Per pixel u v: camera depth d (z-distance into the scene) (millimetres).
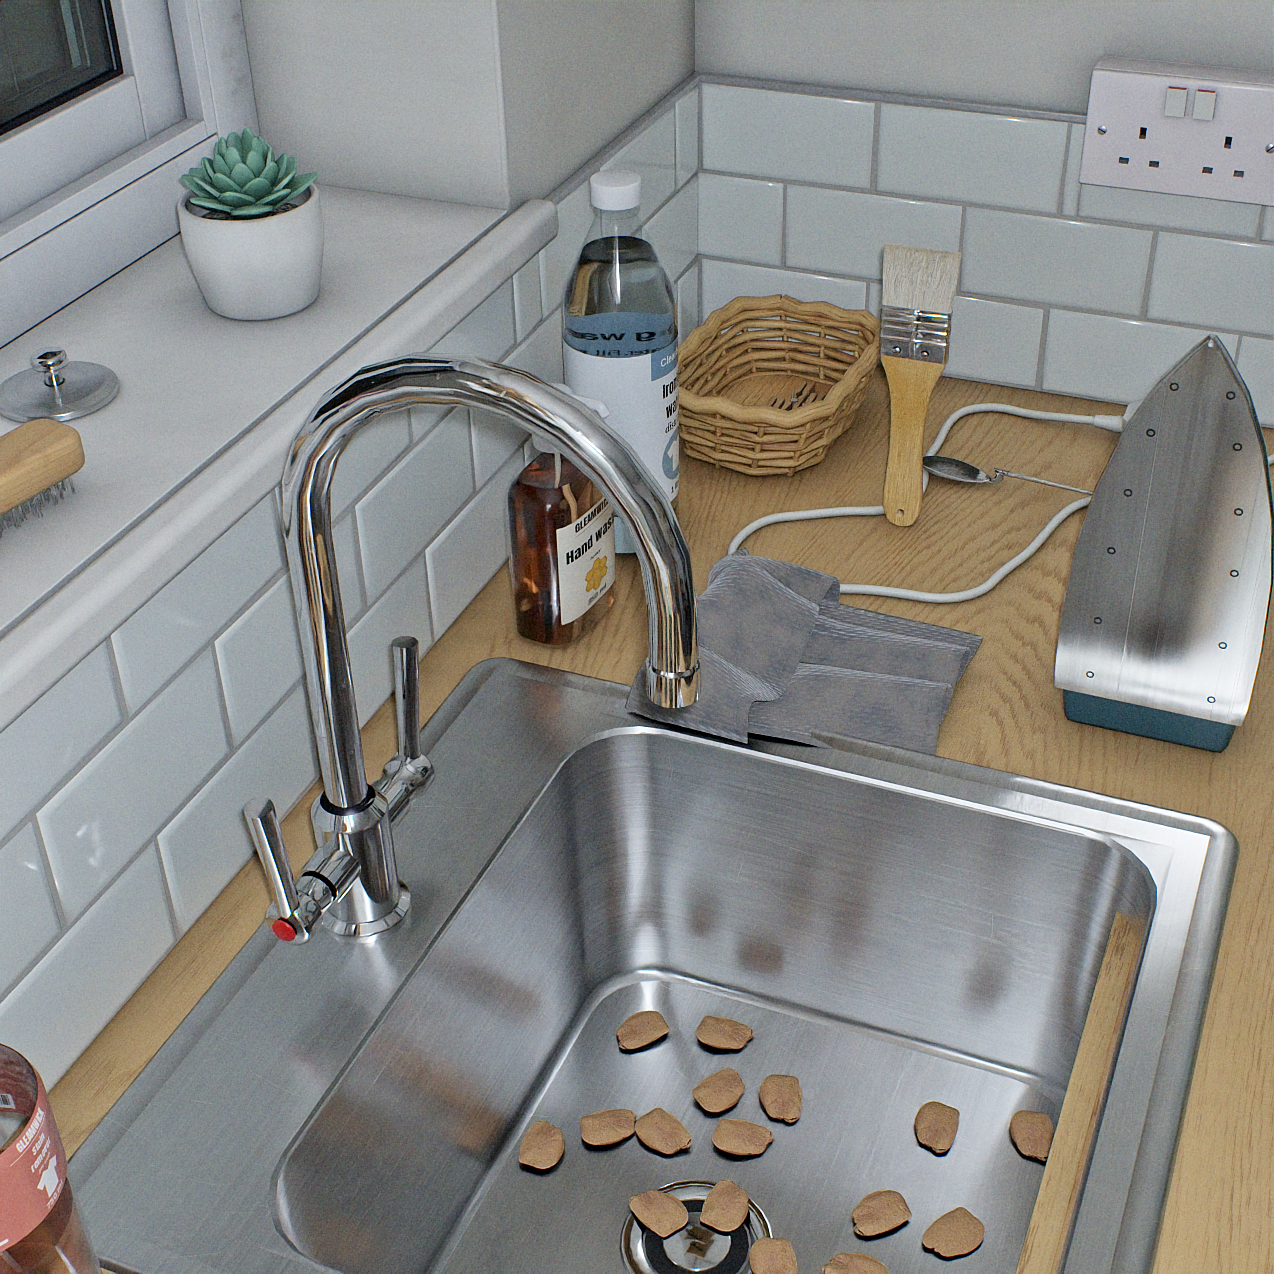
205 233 1036
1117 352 1460
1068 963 1102
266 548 996
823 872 1144
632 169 1377
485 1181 1102
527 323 1256
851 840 1123
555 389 769
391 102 1198
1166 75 1301
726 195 1519
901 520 1335
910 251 1217
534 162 1229
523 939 1104
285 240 1042
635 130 1364
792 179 1490
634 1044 1186
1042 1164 1104
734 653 1175
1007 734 1132
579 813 1153
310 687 915
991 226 1443
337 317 1074
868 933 1155
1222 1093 893
